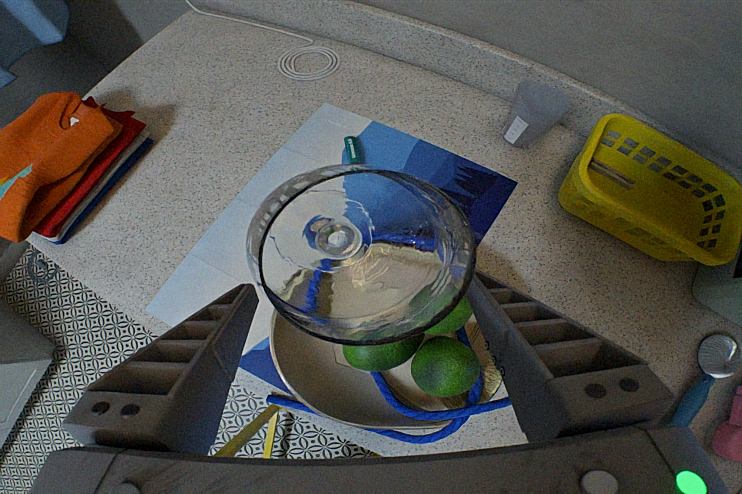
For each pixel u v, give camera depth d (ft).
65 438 3.920
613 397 0.205
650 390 0.204
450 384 0.992
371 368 1.105
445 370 1.003
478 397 1.086
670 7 0.816
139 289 1.430
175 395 0.245
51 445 3.886
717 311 1.306
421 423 1.096
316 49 1.727
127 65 1.770
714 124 1.126
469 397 1.096
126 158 1.510
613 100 1.294
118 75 1.751
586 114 1.430
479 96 1.637
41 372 3.786
